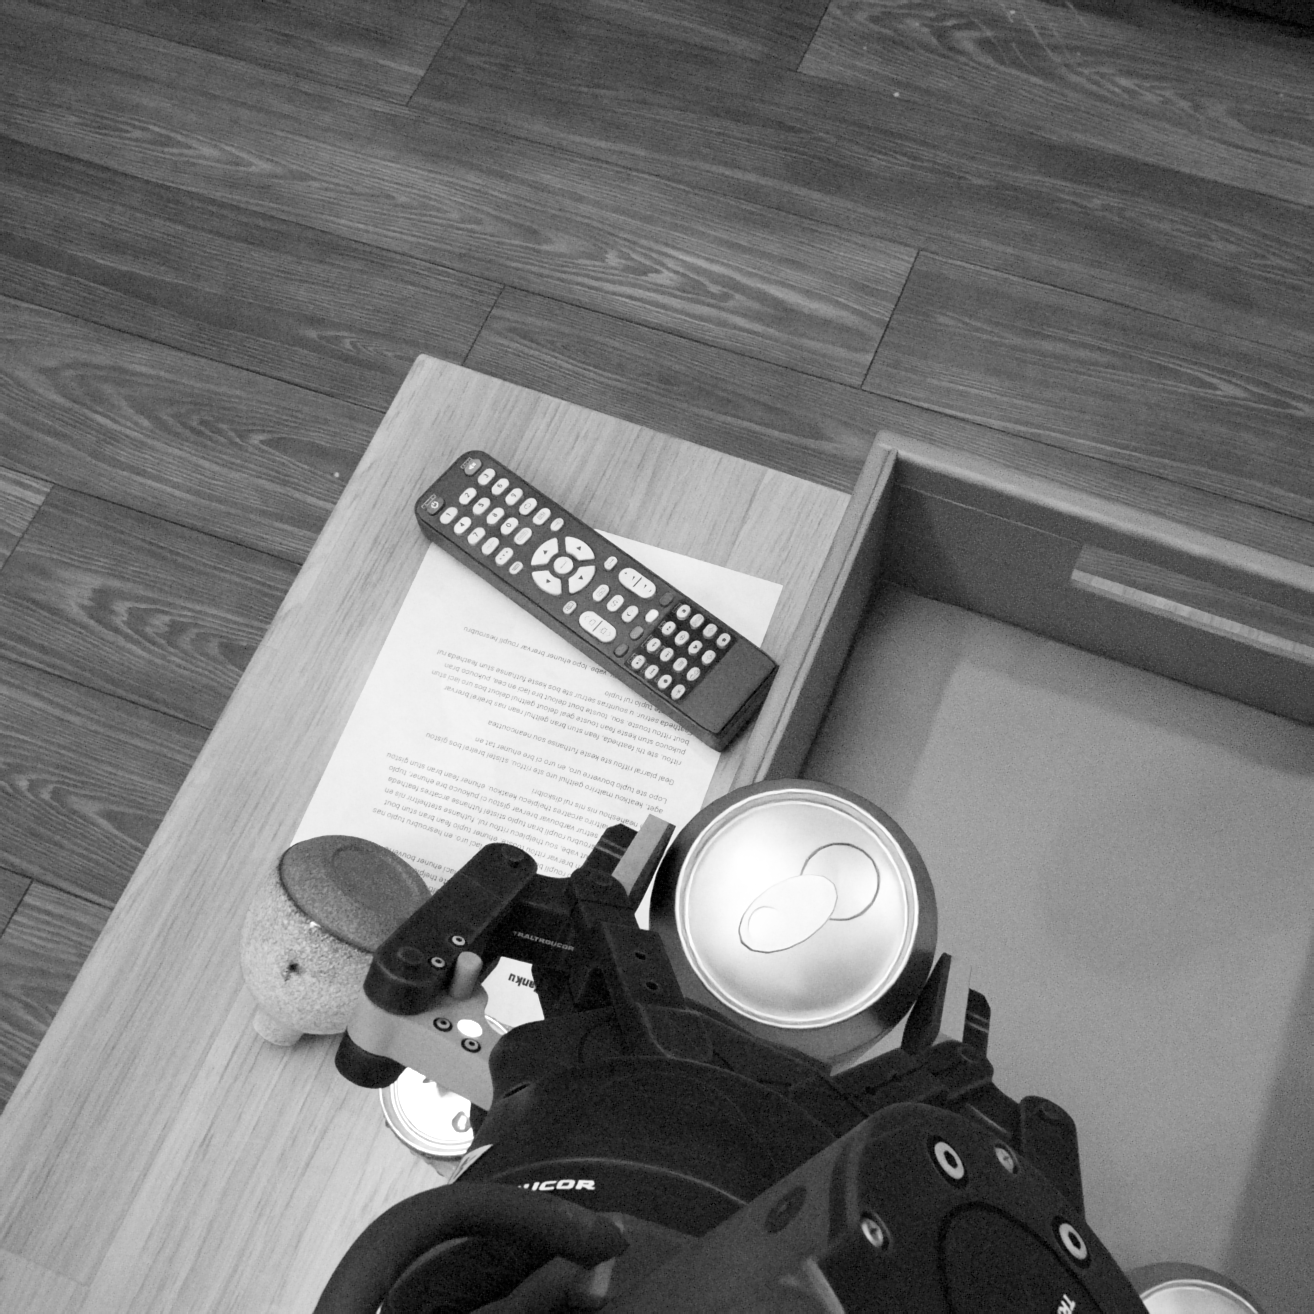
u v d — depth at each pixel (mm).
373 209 1911
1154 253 1855
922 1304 164
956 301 1838
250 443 1794
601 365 1819
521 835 773
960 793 769
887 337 1822
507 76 1982
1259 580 688
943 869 756
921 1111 191
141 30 2028
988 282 1846
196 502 1767
